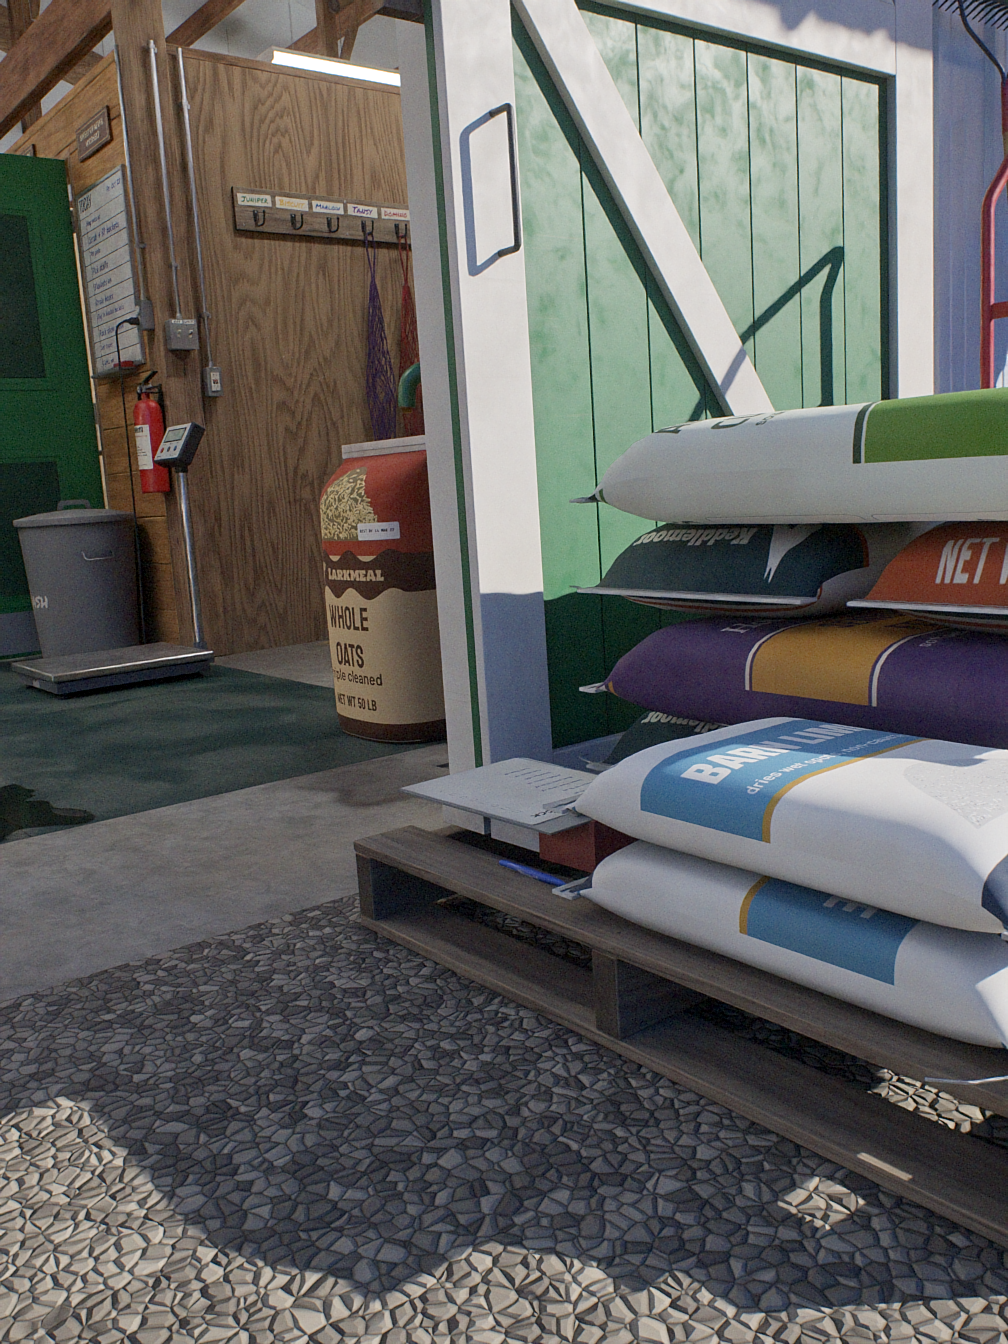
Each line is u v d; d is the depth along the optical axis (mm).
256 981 1481
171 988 1477
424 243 1953
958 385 2710
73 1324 880
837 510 1339
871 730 1259
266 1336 854
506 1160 1056
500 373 1784
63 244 4798
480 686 1832
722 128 2062
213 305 4427
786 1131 1059
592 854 1429
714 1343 819
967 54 2608
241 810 2295
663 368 2027
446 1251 936
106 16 4352
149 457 4321
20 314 4719
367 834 2080
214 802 2369
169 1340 857
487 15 1710
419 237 1962
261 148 4487
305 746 2837
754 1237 929
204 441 4432
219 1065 1268
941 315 2610
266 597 4672
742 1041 1213
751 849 1071
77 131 4598
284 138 4541
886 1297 853
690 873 1160
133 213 4254
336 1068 1244
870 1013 1025
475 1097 1167
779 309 2198
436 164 1723
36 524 4355
